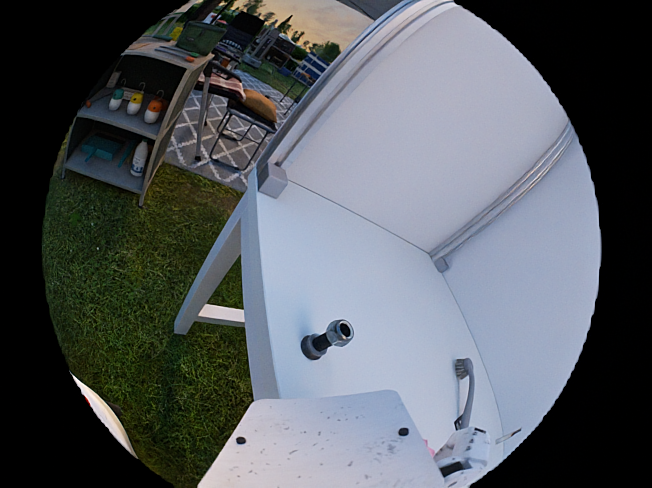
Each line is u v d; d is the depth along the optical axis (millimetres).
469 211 678
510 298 590
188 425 591
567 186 465
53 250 503
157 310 793
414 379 333
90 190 774
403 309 446
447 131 429
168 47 565
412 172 507
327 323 293
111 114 609
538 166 541
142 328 707
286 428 86
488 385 531
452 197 606
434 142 448
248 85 3370
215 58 1339
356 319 335
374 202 560
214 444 610
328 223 453
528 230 583
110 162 838
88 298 591
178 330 760
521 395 447
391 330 375
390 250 583
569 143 424
